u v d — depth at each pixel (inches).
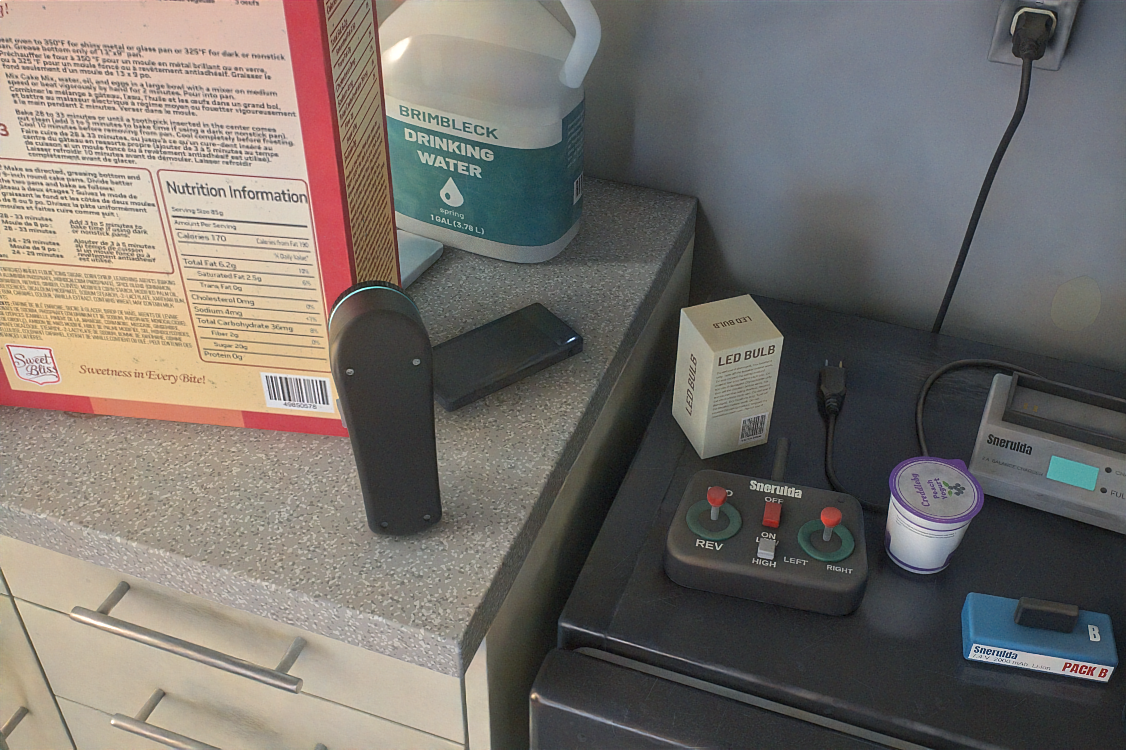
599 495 43.39
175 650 36.32
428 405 32.25
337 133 30.89
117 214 32.96
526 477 36.00
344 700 38.03
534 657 39.49
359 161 33.18
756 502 36.74
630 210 47.62
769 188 47.22
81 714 45.23
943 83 42.38
